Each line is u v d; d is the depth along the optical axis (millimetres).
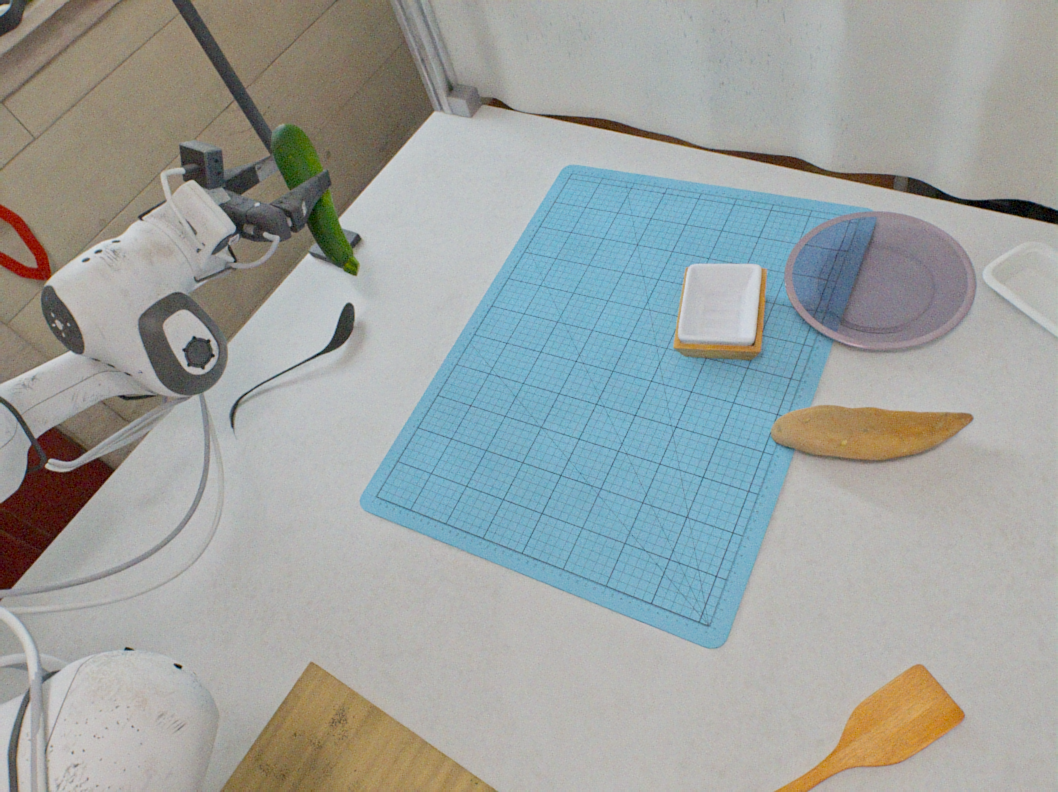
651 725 728
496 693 777
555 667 777
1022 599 714
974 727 668
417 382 1018
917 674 693
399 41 1994
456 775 727
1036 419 802
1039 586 716
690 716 724
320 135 1880
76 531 1013
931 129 945
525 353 999
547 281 1058
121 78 1445
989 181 946
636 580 804
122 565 694
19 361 1436
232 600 903
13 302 1411
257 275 1856
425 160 1268
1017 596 716
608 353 969
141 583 945
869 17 862
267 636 868
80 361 851
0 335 1393
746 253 1006
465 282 1097
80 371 849
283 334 1123
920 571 748
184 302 809
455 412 974
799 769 681
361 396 1027
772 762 689
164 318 790
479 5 1154
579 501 868
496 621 817
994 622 709
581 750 730
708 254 1019
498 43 1187
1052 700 665
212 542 954
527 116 1270
